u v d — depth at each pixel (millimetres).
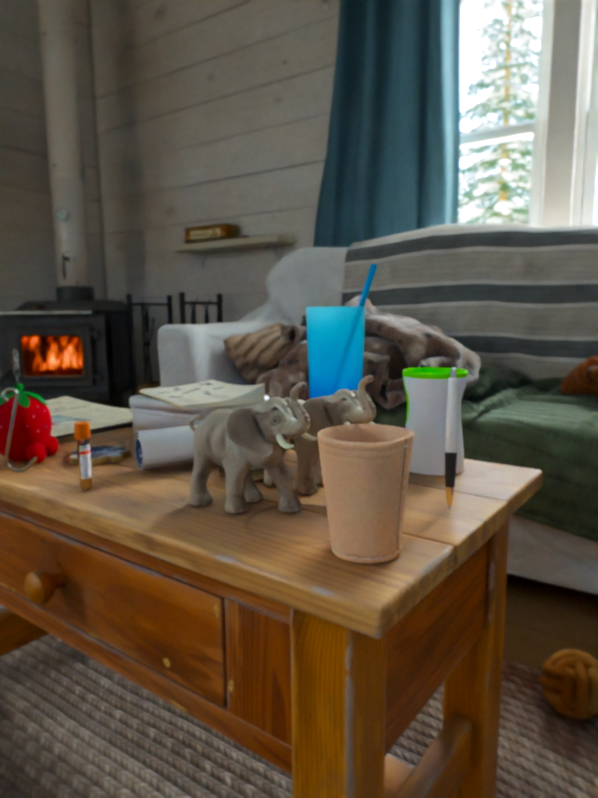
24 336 2735
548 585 1486
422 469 714
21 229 3209
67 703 1047
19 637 1041
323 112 2647
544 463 1293
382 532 457
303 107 2703
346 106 2483
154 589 583
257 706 515
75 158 2947
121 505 613
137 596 602
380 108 2422
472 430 1387
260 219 2927
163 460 727
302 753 481
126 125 3391
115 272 3617
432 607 580
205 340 1969
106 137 3502
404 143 2321
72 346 3189
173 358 1962
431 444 708
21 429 766
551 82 2091
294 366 1623
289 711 492
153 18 3160
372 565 462
